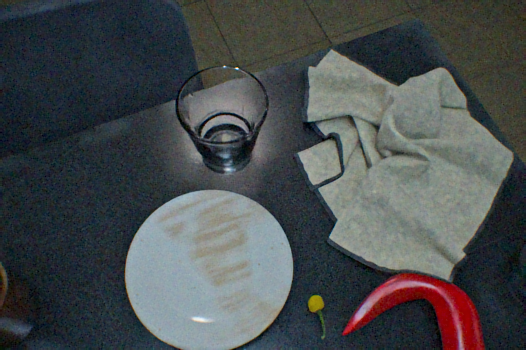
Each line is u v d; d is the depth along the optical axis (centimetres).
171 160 66.2
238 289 58.7
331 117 66.3
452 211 62.9
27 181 64.8
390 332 57.3
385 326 57.6
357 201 61.5
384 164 61.6
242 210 61.9
